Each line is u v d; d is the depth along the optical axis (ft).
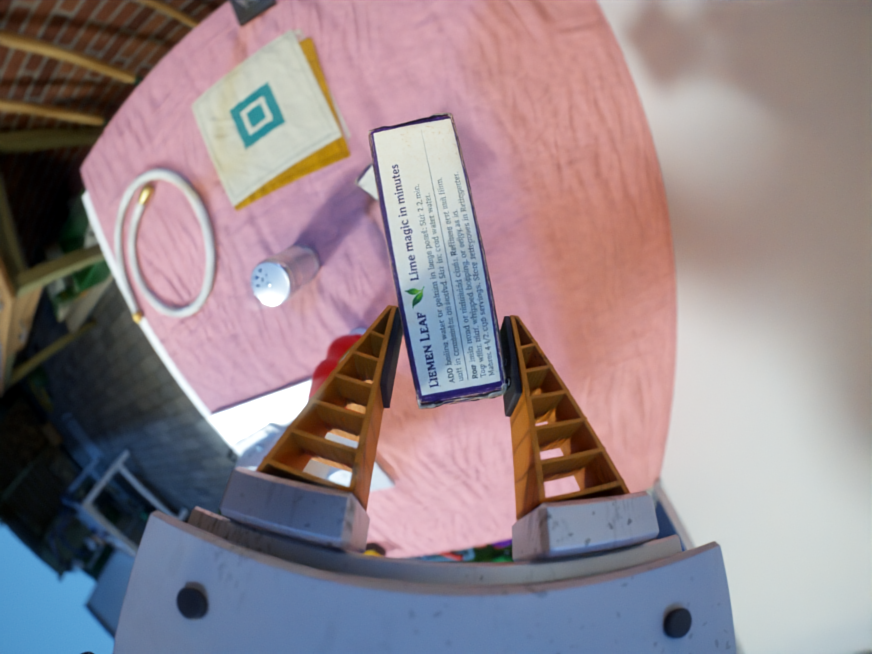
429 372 0.284
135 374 4.813
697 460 1.370
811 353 0.489
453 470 1.847
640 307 1.341
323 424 0.261
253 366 1.525
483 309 0.276
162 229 1.177
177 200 1.119
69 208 2.322
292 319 1.397
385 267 1.286
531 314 1.370
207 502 6.939
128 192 1.026
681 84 0.648
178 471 6.325
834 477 0.344
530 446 0.221
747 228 0.675
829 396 0.411
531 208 1.165
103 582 4.337
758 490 0.775
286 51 0.850
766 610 0.483
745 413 0.890
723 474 1.083
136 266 1.227
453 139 0.256
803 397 0.534
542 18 0.792
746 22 0.255
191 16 1.475
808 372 0.508
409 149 0.258
